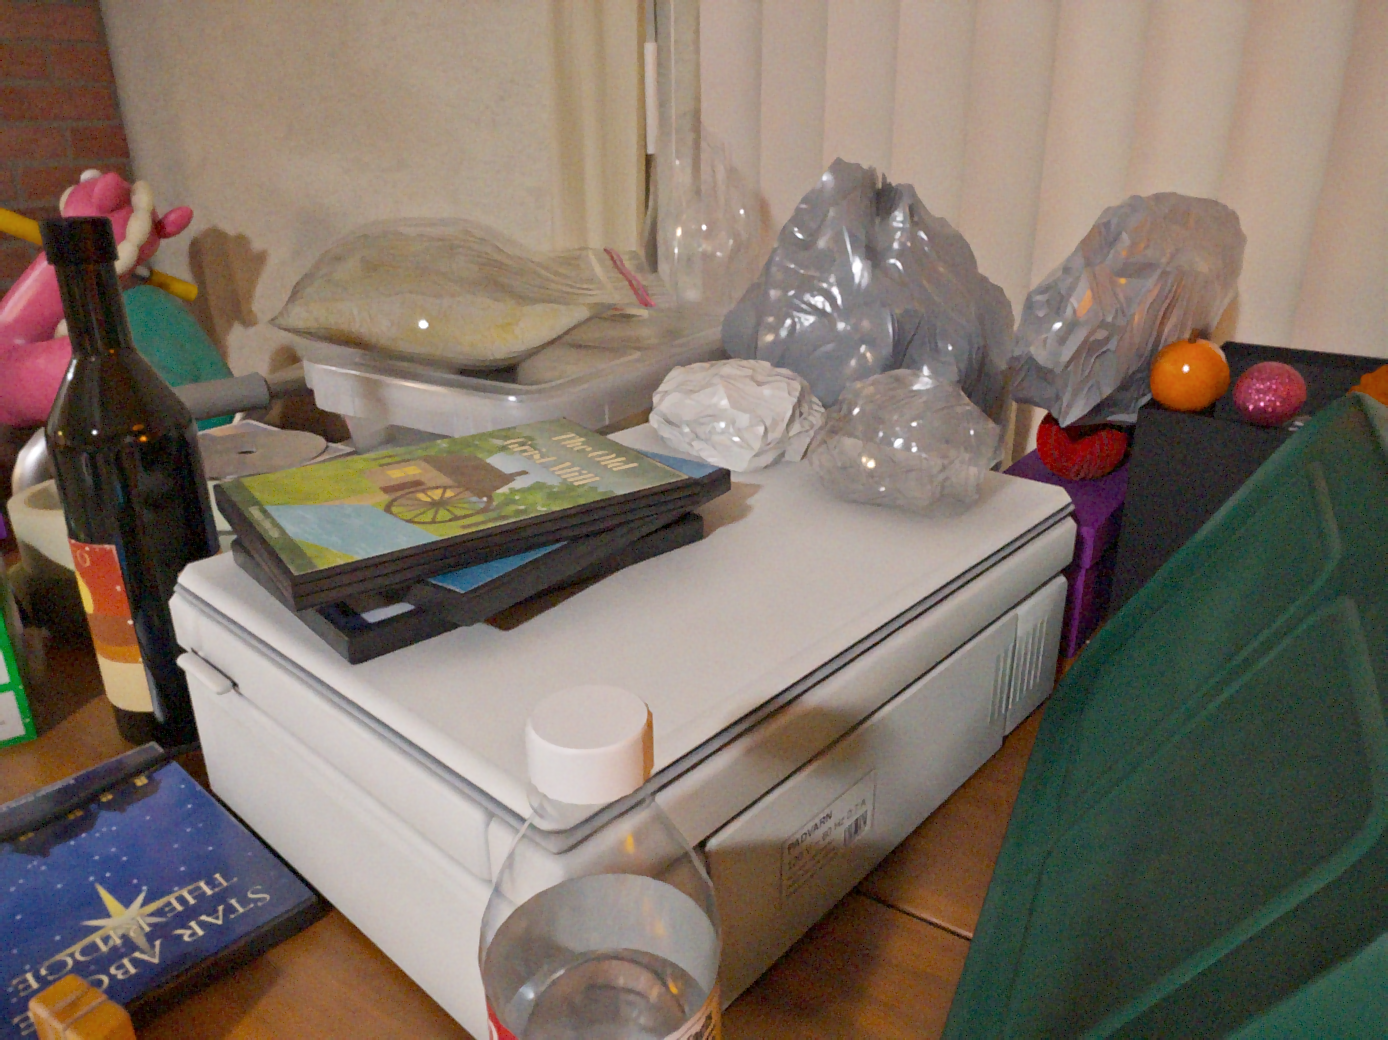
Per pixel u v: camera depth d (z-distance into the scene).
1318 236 0.833
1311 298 0.850
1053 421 0.730
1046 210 0.944
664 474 0.488
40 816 0.520
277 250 1.774
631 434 0.691
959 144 0.980
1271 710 0.348
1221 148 0.862
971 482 0.597
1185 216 0.654
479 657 0.408
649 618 0.439
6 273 1.799
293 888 0.470
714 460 0.625
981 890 0.485
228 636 0.466
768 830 0.407
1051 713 0.602
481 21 1.375
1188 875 0.320
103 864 0.486
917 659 0.473
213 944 0.438
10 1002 0.410
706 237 1.151
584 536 0.454
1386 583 0.337
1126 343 0.627
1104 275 0.620
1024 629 0.568
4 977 0.422
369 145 1.568
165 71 1.794
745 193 1.124
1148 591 0.598
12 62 1.743
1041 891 0.422
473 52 1.399
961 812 0.539
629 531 0.474
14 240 1.799
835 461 0.635
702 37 1.077
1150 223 0.617
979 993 0.408
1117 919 0.343
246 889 0.469
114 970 0.425
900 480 0.601
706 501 0.525
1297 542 0.439
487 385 0.781
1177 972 0.283
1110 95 0.895
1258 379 0.580
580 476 0.486
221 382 0.920
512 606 0.446
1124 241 0.614
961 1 0.939
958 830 0.526
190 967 0.427
